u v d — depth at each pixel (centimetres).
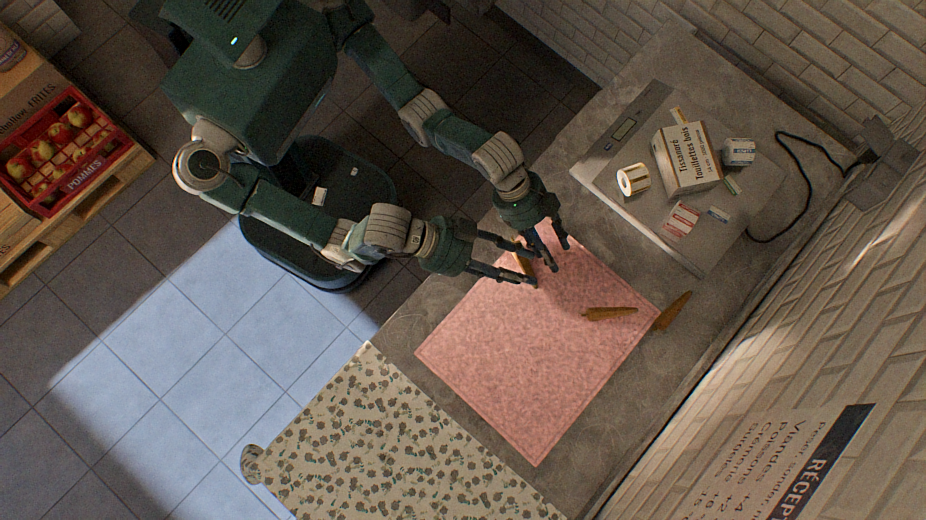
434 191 251.6
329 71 144.9
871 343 86.6
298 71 132.1
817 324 108.8
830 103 182.1
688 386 143.4
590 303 153.4
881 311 91.3
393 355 149.5
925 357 72.7
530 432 145.4
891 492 60.6
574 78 261.2
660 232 154.5
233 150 133.0
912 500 57.4
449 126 130.9
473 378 148.2
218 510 219.9
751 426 100.1
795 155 164.5
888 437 67.5
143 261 241.6
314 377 232.1
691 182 150.4
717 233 154.8
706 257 153.1
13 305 236.1
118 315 236.1
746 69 194.3
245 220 219.5
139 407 228.0
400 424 145.5
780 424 91.7
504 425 145.7
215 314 237.1
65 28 258.4
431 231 114.1
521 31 262.3
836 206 156.0
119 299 237.6
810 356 101.2
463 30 270.5
